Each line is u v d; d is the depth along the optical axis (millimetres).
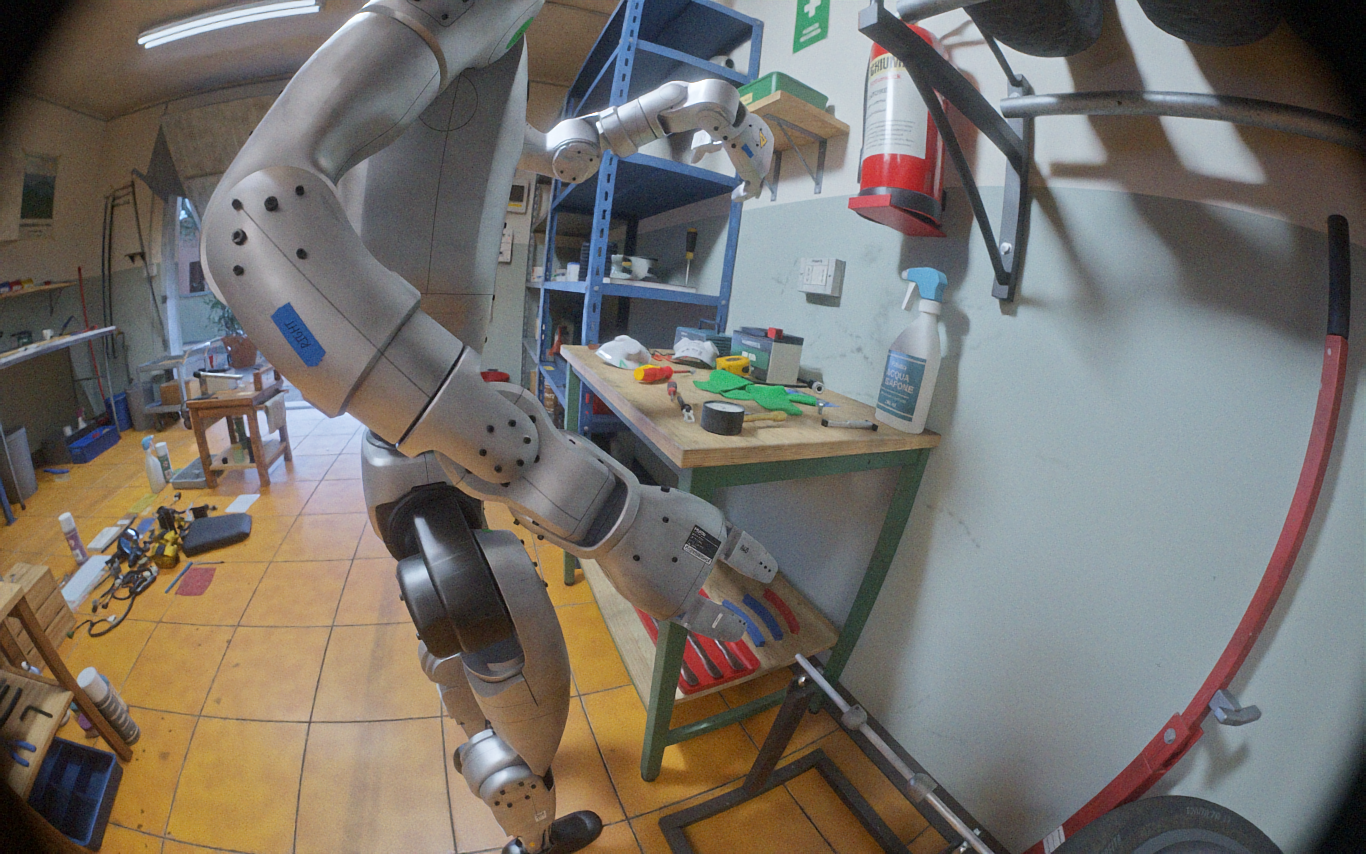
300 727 585
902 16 274
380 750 622
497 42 157
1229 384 238
